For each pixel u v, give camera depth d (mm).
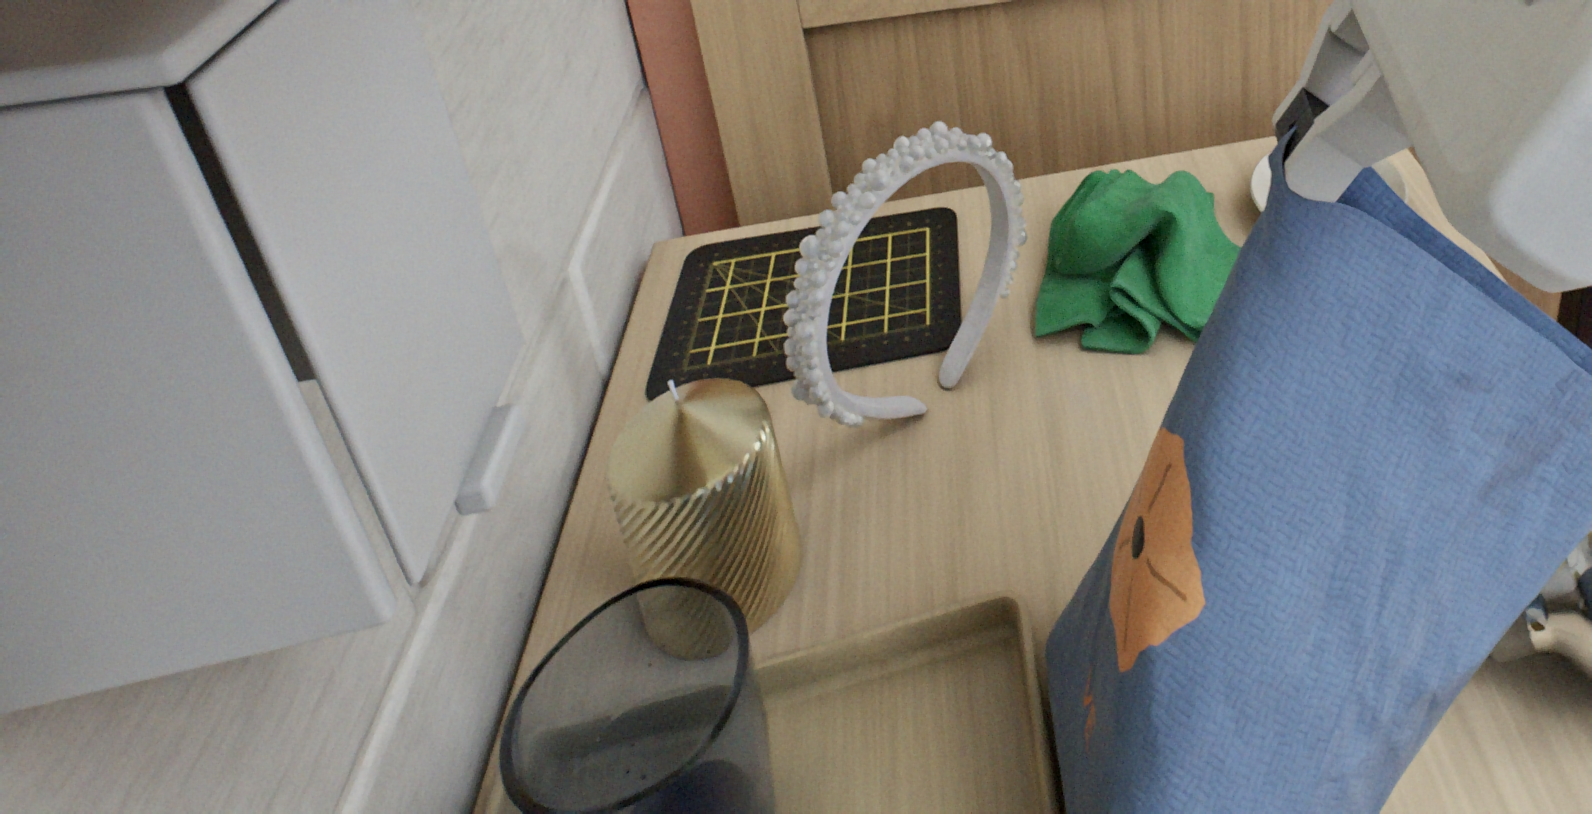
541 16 581
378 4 250
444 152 274
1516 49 213
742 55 733
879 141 799
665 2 742
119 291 193
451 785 411
